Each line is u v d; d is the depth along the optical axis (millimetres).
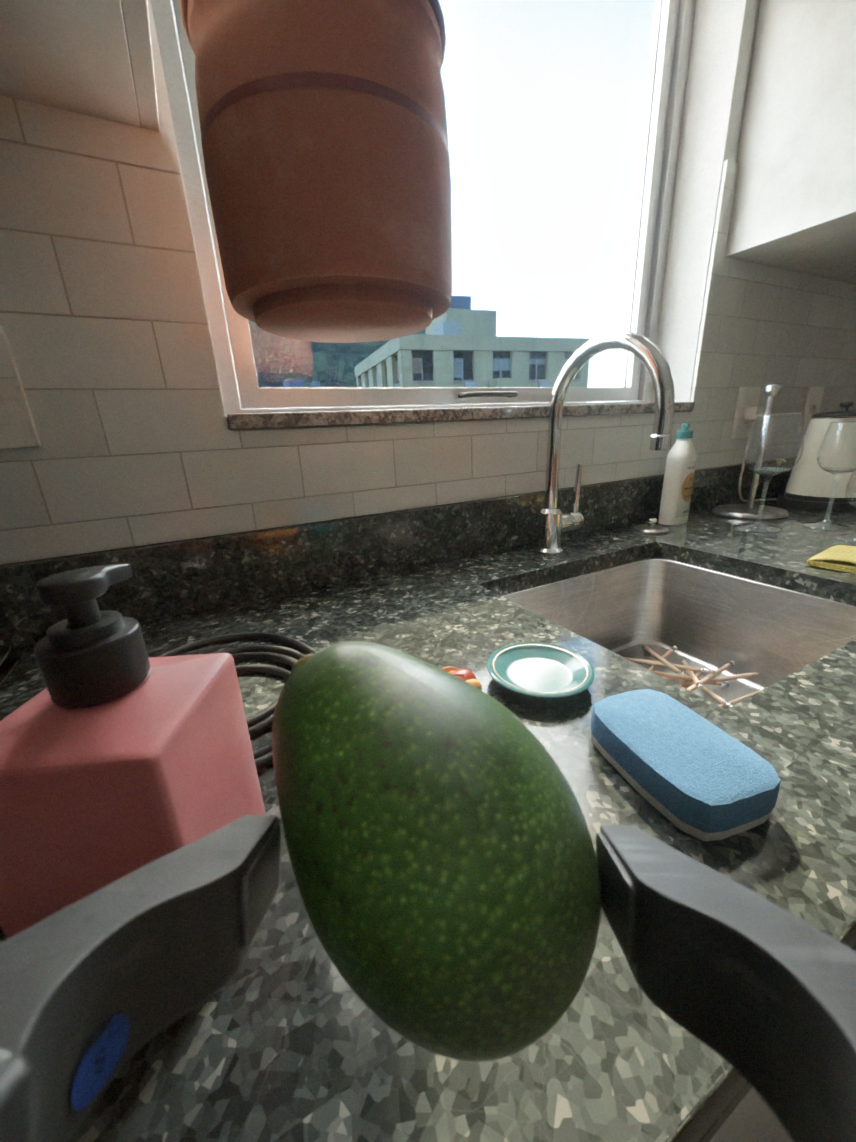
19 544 507
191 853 91
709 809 236
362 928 78
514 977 75
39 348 473
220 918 83
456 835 80
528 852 82
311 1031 176
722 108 854
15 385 465
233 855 90
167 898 77
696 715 303
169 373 531
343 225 337
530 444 816
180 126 559
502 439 784
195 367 542
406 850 79
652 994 82
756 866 231
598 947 199
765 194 851
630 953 86
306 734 102
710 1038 75
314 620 558
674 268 985
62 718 166
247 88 316
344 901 81
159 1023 76
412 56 334
